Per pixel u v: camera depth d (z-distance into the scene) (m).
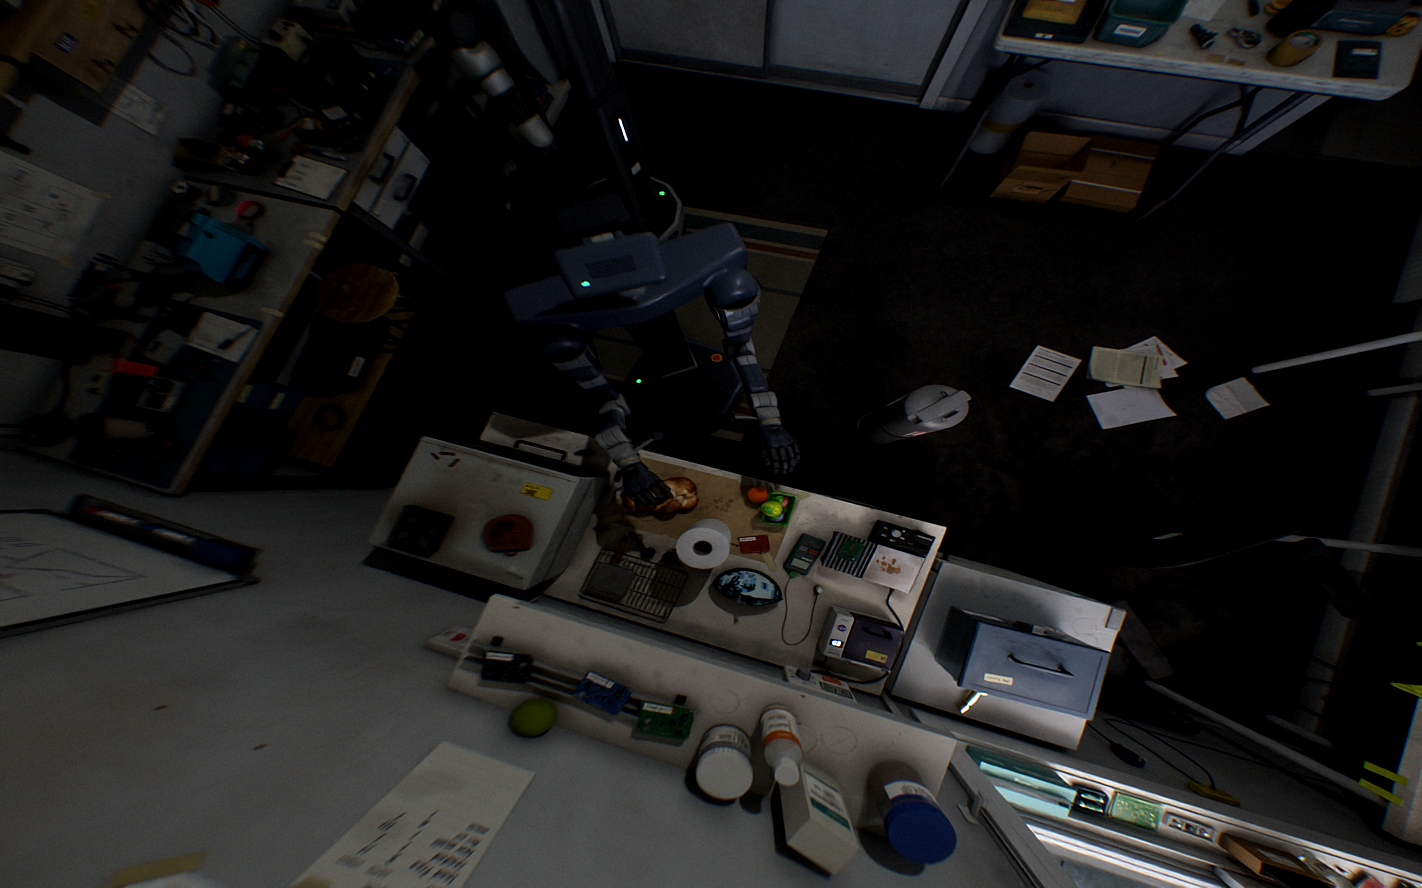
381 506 1.729
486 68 1.086
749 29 2.016
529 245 2.232
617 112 1.315
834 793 0.616
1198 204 1.974
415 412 2.159
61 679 0.550
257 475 1.496
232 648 0.688
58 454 1.285
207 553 0.901
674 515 1.207
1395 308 1.845
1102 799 0.949
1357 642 1.608
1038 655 0.959
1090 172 1.991
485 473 1.009
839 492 1.935
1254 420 1.832
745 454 1.993
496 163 2.113
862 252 2.077
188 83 1.330
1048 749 1.079
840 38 1.981
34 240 1.192
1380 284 1.863
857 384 1.993
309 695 0.630
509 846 0.483
